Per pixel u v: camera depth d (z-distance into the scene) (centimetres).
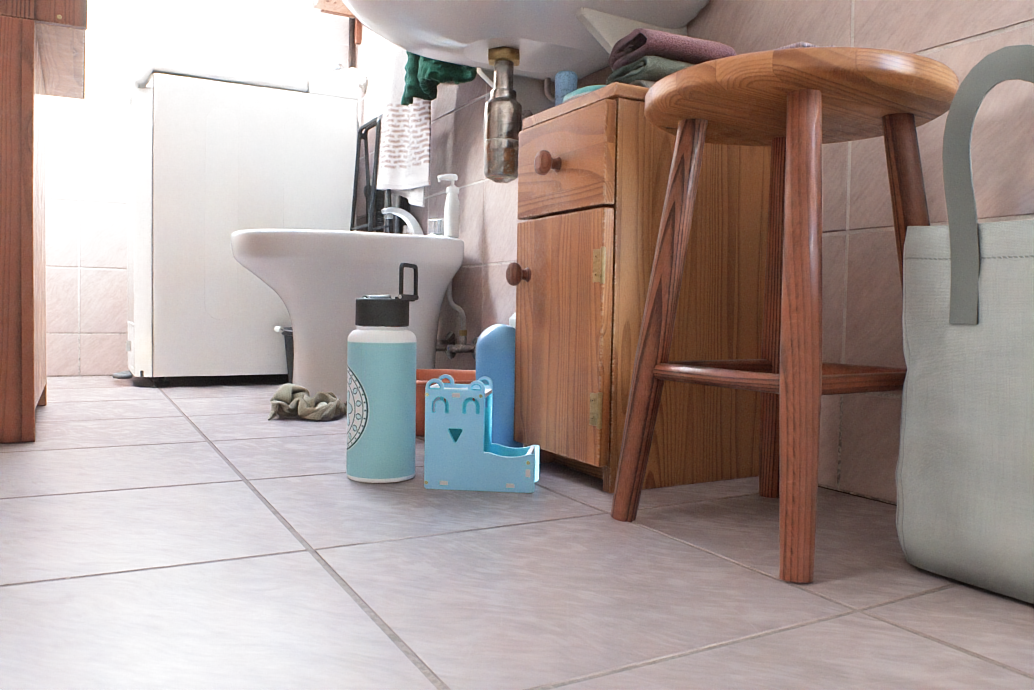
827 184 104.8
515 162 132.0
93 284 245.9
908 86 70.0
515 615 59.7
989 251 63.6
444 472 101.0
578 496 98.6
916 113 79.1
